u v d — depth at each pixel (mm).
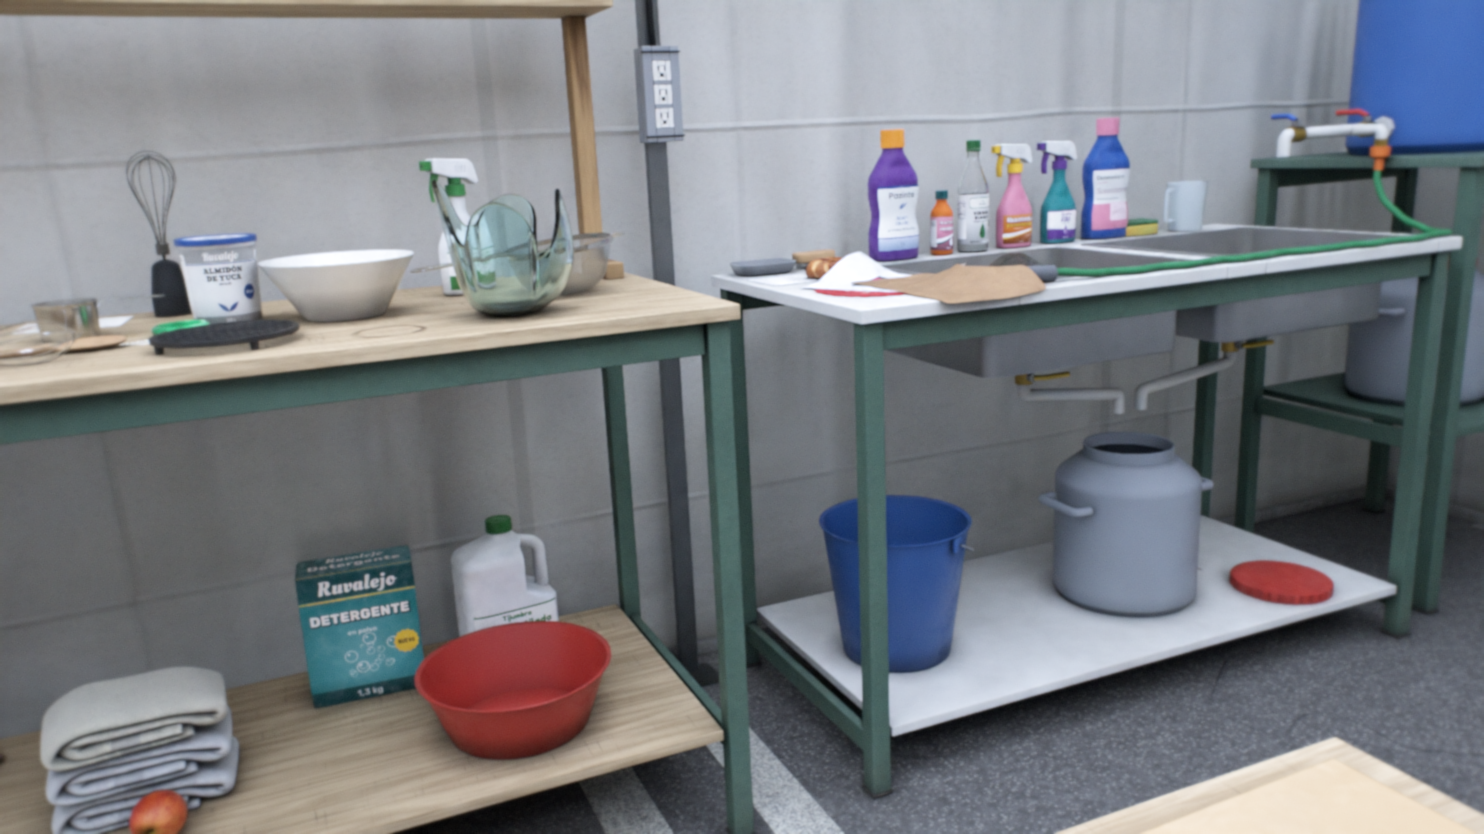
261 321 1515
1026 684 1994
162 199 1858
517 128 2060
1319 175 2756
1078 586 2284
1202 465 2788
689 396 2316
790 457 2444
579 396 2215
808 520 2496
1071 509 2205
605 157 2141
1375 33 2474
